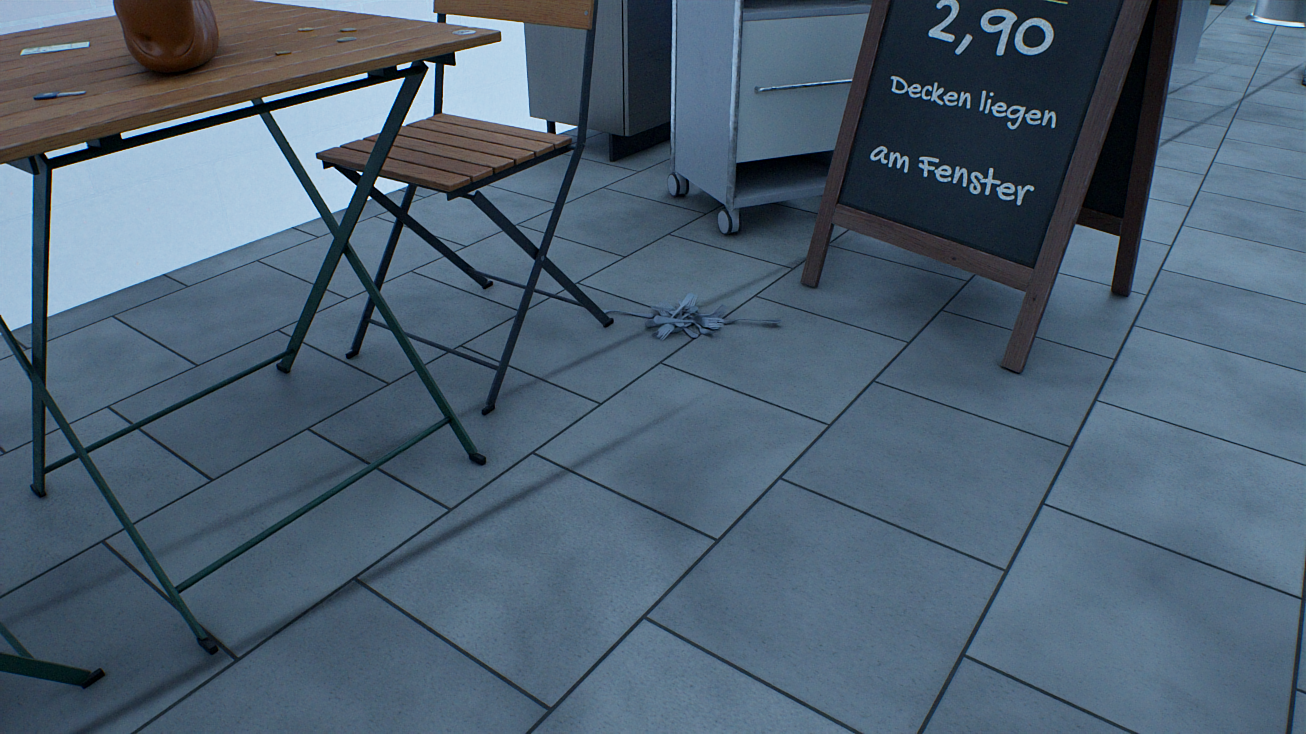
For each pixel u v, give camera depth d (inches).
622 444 63.82
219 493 58.76
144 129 83.56
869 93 79.49
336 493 54.69
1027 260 70.74
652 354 75.09
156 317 81.12
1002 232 71.99
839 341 77.08
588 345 76.43
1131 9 62.66
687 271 89.70
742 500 58.35
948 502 58.09
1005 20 69.76
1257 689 44.50
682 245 95.53
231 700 44.23
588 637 48.17
